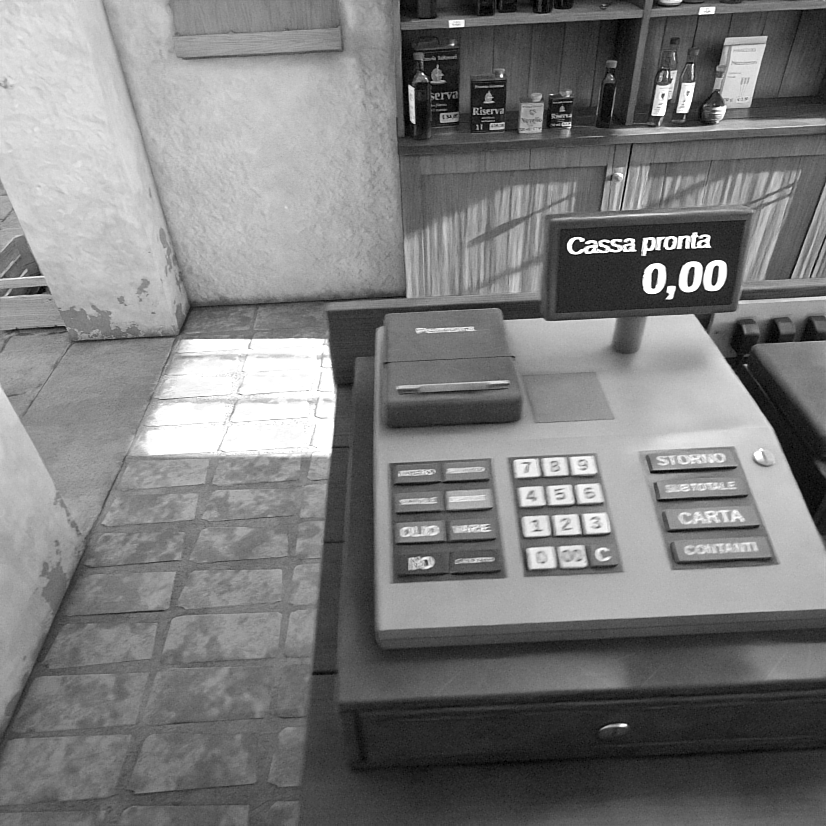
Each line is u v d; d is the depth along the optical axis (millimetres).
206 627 1686
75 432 2304
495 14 2072
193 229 2710
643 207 2361
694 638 485
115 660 1626
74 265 2546
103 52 2185
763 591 480
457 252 2451
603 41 2298
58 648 1657
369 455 649
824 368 686
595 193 2323
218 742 1462
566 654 479
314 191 2625
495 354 607
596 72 2360
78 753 1456
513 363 597
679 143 2214
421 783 519
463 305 847
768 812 493
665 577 488
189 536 1924
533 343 672
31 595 1628
